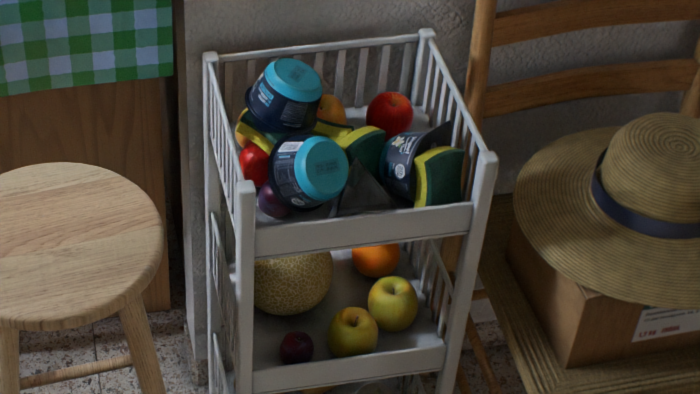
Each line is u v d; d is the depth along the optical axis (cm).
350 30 174.7
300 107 162.1
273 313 185.0
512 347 172.6
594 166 173.0
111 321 235.8
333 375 178.7
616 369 168.6
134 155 209.2
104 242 158.9
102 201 164.3
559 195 169.3
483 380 224.7
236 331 169.2
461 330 175.3
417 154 159.5
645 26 183.0
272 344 185.3
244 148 165.7
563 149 177.2
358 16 173.2
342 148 160.8
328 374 178.3
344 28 174.3
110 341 232.2
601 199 164.6
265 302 182.6
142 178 213.1
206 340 216.4
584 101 191.5
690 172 157.8
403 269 196.1
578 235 163.6
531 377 167.5
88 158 208.0
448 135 164.7
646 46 185.8
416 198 161.4
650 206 158.9
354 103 184.2
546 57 184.1
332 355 183.7
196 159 186.8
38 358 229.5
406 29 176.2
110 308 152.0
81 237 159.6
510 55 182.7
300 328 187.5
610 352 168.1
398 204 165.8
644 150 161.0
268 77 162.5
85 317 150.8
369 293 186.4
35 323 150.0
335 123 167.9
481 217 159.7
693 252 160.7
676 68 183.3
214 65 169.4
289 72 163.1
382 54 174.3
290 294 180.8
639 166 159.0
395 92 173.0
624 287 158.1
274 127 163.4
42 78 167.0
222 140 164.6
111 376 226.3
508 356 228.6
